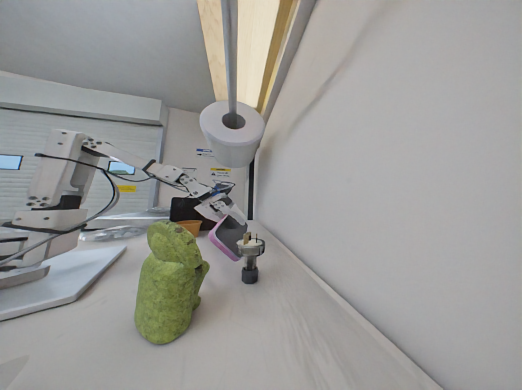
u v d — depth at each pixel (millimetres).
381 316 114
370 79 133
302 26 278
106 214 1549
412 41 102
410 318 96
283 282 167
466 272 74
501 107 66
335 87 182
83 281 152
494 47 69
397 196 107
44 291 135
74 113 1554
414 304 94
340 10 180
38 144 1533
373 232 124
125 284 159
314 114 230
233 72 273
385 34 121
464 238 75
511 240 62
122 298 137
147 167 206
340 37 177
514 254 61
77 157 182
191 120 1956
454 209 79
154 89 1626
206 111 406
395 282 105
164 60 1261
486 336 67
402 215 103
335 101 181
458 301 76
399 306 102
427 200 90
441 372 81
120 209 1584
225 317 116
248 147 454
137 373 78
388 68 118
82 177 201
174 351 89
